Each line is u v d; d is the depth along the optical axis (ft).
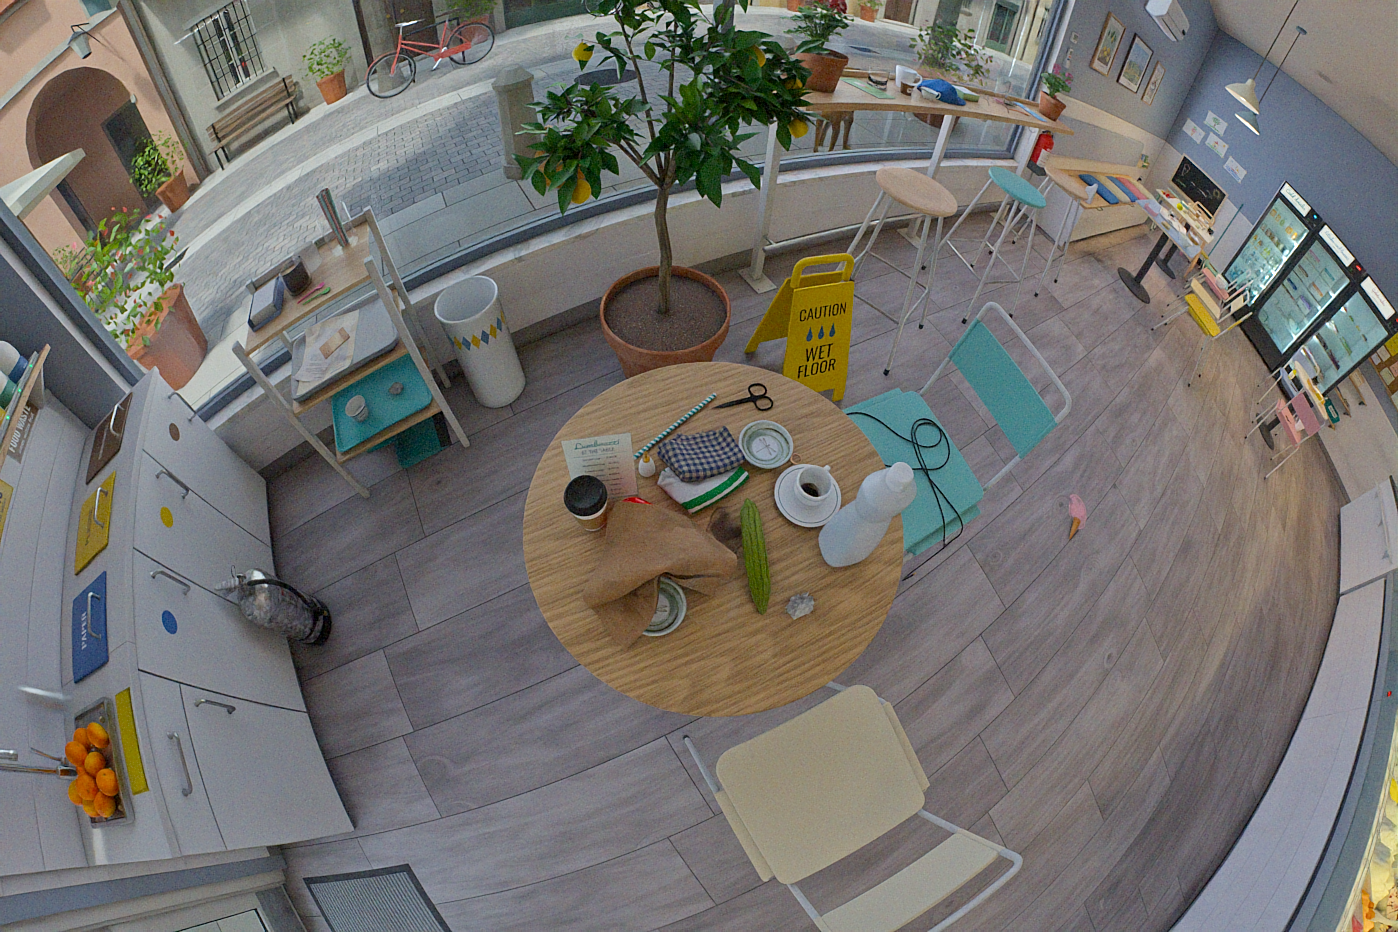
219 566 3.465
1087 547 5.292
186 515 3.109
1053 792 3.765
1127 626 4.697
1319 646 3.494
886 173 4.802
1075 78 5.669
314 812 2.921
